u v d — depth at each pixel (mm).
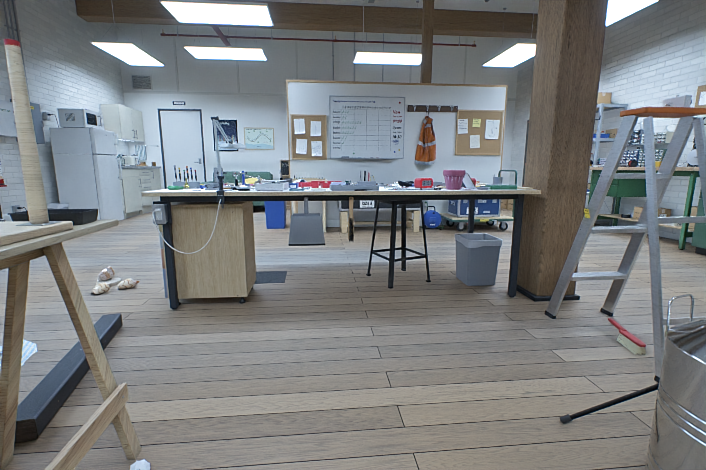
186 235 2244
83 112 5151
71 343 1836
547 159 2290
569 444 1170
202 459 1108
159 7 5999
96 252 3796
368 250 3902
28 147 804
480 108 5339
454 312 2234
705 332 835
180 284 2294
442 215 5333
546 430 1232
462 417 1295
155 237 4612
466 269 2726
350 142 5230
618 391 1447
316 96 5085
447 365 1636
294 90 5042
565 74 2178
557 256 2385
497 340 1873
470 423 1265
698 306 2336
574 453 1133
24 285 1010
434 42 7704
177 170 7660
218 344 1827
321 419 1284
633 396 1167
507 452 1136
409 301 2417
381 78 7727
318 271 3112
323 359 1686
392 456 1120
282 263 3370
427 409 1338
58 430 1229
